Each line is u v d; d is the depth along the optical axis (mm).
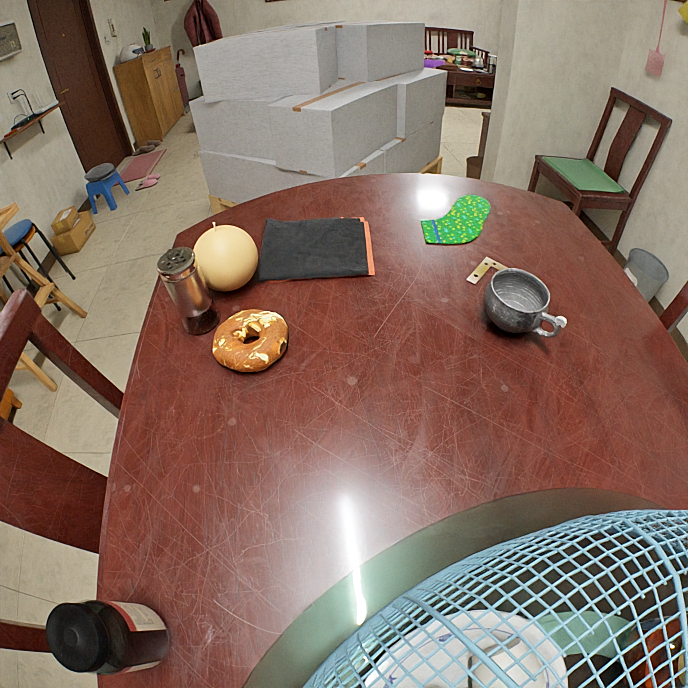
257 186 1743
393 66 1569
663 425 359
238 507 354
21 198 1668
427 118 1823
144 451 397
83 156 2330
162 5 3149
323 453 389
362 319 507
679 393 383
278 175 1601
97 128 2597
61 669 652
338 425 410
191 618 277
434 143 2073
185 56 3823
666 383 397
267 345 449
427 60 3110
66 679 631
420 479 363
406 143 1747
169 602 287
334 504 353
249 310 488
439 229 628
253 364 442
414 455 381
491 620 224
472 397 419
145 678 230
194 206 2260
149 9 3096
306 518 345
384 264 578
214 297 555
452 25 3768
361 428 405
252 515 348
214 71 1347
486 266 562
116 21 2427
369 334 490
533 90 1355
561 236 617
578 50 1149
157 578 302
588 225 1852
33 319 384
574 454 358
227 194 1940
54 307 1747
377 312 514
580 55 1168
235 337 466
